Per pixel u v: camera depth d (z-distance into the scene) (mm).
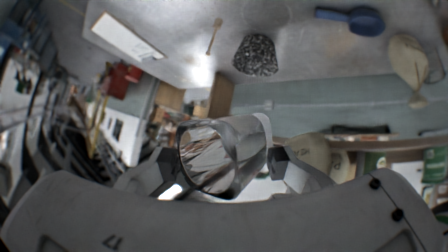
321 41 364
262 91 2178
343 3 241
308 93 1782
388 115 1129
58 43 2799
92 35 529
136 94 3163
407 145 201
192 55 578
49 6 1336
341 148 302
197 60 609
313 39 366
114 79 2906
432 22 149
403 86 1092
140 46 562
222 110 677
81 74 6165
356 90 1442
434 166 143
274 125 1882
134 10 372
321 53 409
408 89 1043
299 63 485
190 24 410
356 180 55
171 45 533
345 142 301
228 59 558
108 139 3566
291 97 1894
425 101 173
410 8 166
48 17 1625
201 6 341
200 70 695
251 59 459
